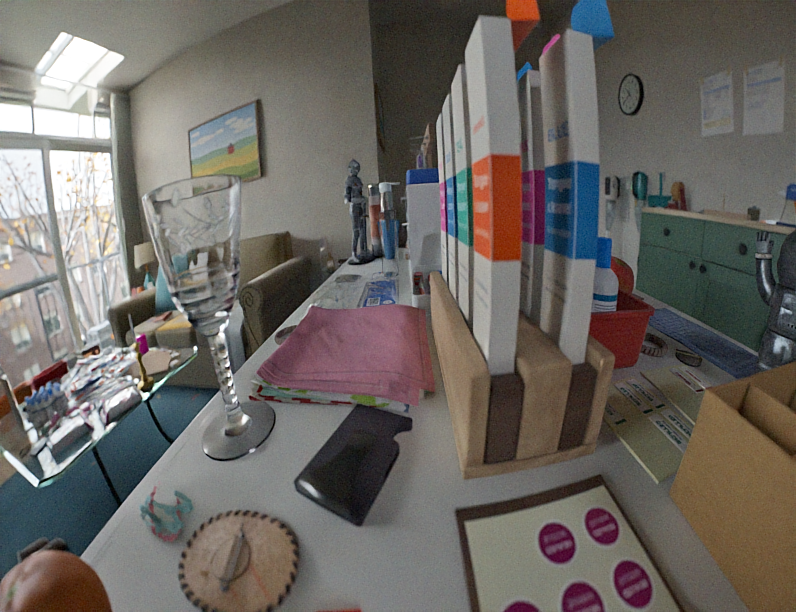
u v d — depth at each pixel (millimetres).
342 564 119
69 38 1081
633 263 1637
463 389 157
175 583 97
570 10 1801
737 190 702
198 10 1516
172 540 115
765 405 67
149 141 2183
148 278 2383
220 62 1975
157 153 2219
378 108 2122
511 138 122
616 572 84
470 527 127
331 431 212
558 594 87
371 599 104
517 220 133
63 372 1018
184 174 2277
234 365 1599
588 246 132
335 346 306
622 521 103
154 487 138
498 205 131
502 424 147
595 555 95
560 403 142
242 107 2076
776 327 100
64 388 841
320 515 145
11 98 811
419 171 570
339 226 2350
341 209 2311
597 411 143
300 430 214
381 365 262
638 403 176
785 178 439
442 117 266
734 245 594
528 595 91
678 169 1085
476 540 120
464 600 98
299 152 2198
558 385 139
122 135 1979
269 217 2361
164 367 1067
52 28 798
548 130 145
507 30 107
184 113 2108
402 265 783
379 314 366
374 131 2124
